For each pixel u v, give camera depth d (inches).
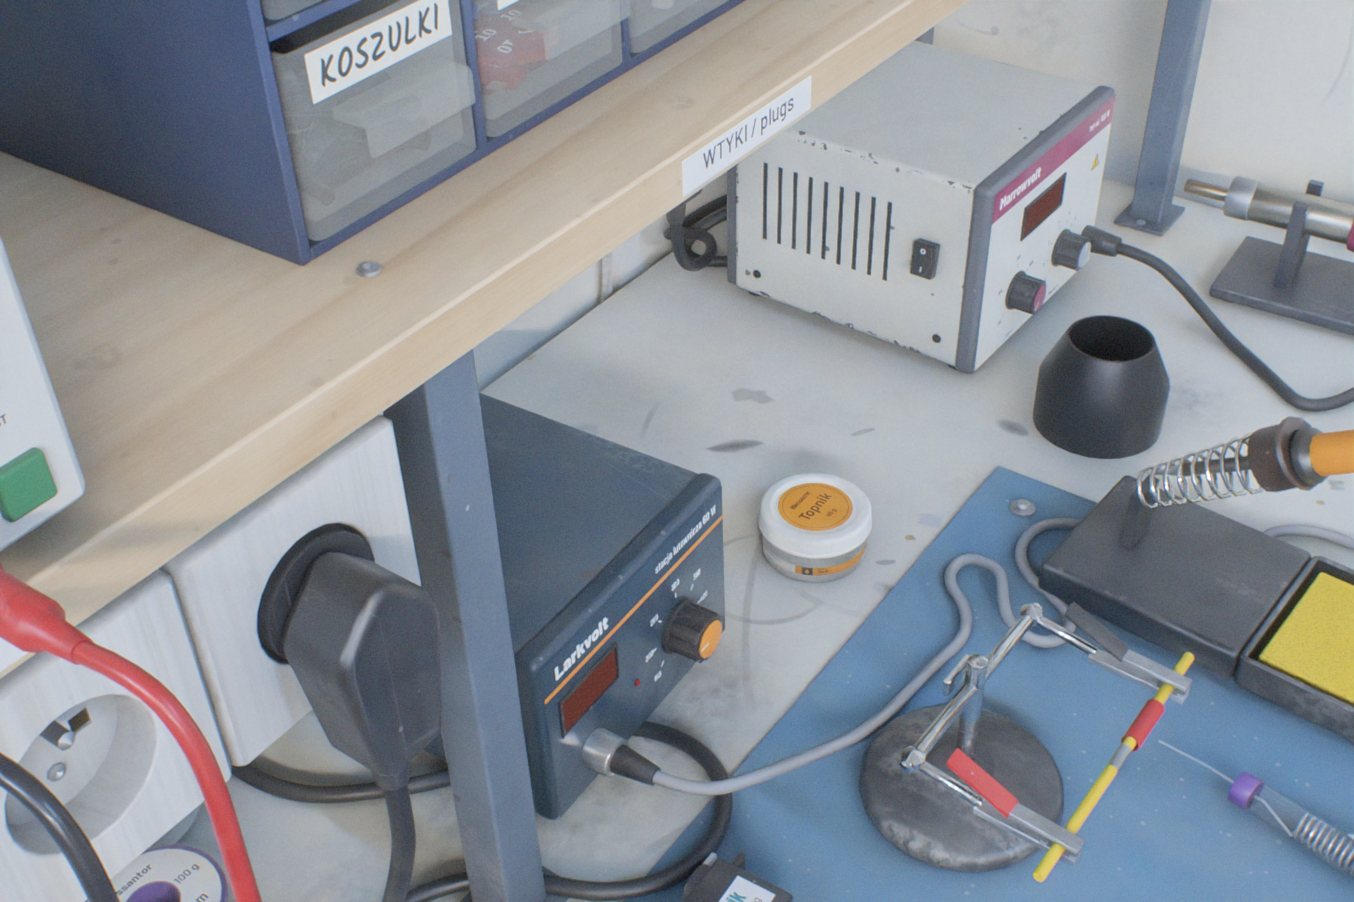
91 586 12.64
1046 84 33.29
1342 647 24.58
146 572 13.10
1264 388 31.80
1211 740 24.07
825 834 22.82
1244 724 24.32
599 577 22.23
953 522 28.50
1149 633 25.39
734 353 33.41
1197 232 37.08
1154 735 24.19
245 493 13.77
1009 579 27.20
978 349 31.79
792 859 22.47
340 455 14.78
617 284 36.90
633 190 17.31
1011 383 32.20
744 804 23.32
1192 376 32.22
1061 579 26.11
